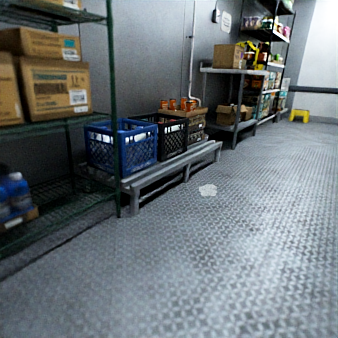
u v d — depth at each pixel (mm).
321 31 4290
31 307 841
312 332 800
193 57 2495
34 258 1054
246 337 772
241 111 2825
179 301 884
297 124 4342
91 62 1522
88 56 1494
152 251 1127
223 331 787
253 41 3852
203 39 2572
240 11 3173
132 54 1791
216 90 3144
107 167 1430
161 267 1036
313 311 869
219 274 1011
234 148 2702
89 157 1508
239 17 3192
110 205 1495
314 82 4555
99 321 802
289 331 798
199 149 2053
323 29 4267
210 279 985
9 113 860
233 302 888
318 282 992
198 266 1049
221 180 1913
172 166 1609
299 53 4570
